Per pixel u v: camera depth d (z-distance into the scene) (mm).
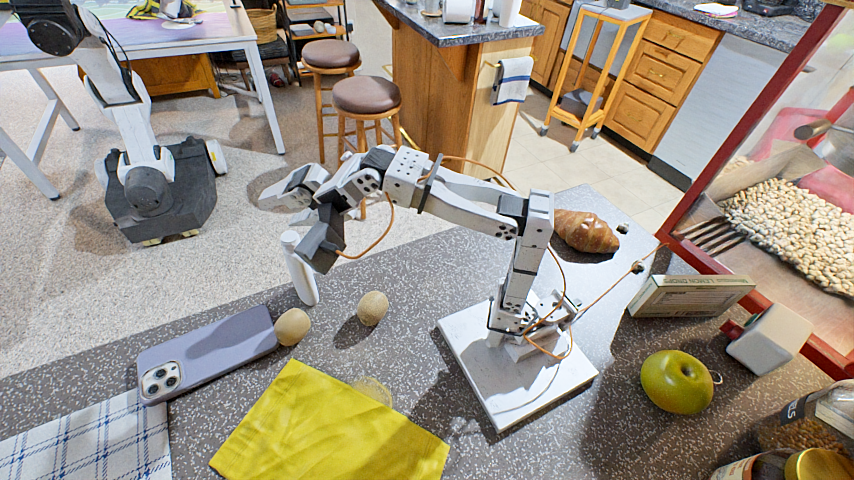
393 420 445
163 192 1631
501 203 339
